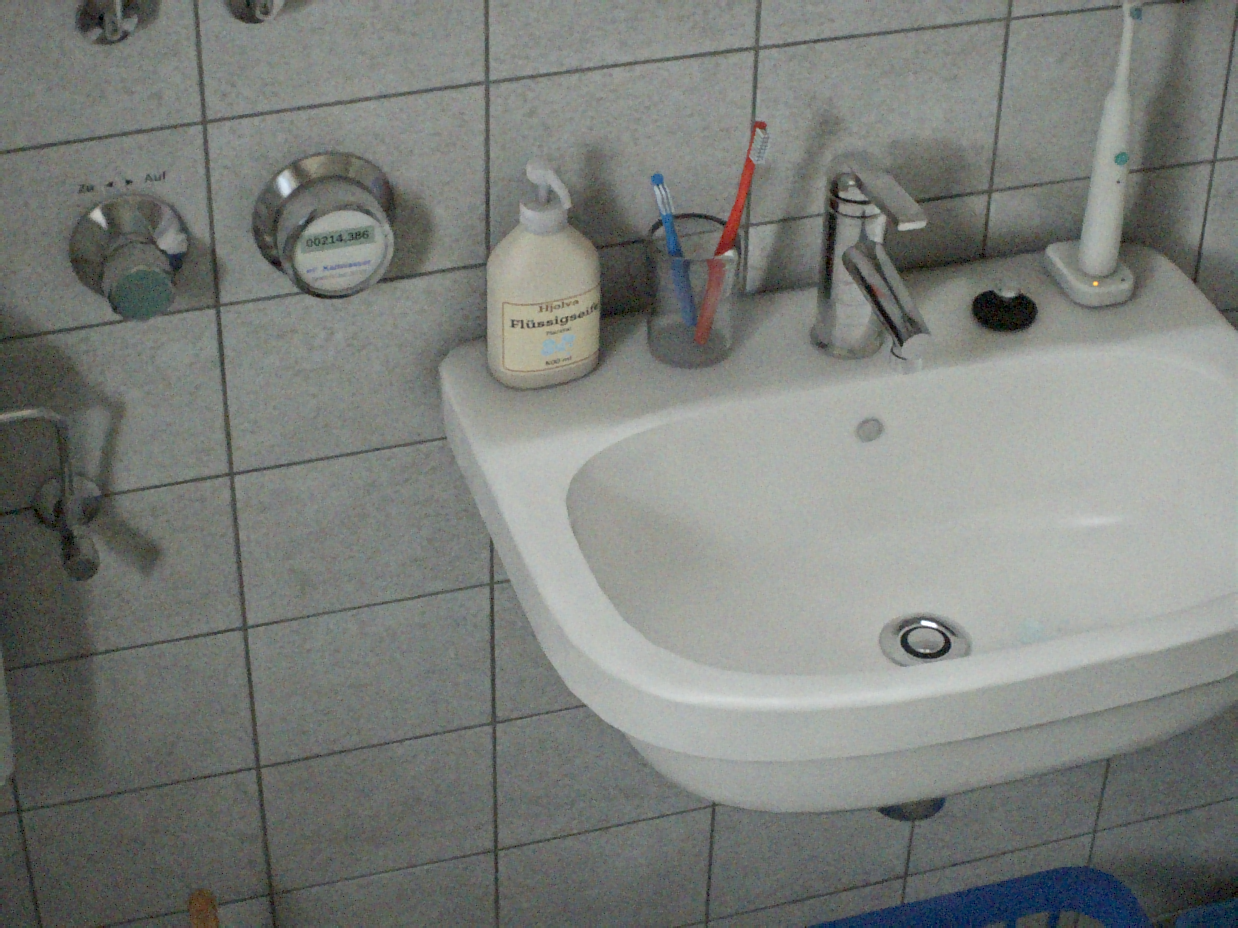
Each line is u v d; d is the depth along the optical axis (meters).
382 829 2.189
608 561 1.851
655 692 1.607
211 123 1.750
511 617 2.093
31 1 1.654
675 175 1.892
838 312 1.884
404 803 2.179
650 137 1.866
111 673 2.002
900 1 1.861
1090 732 1.714
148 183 1.761
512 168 1.845
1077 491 1.974
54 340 1.811
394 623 2.060
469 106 1.804
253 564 1.982
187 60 1.715
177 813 2.108
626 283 1.935
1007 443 1.951
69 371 1.830
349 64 1.756
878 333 1.919
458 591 2.062
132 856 2.121
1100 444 1.959
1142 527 1.957
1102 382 1.934
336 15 1.730
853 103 1.902
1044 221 2.022
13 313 1.787
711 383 1.874
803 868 2.384
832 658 1.852
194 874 2.154
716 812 2.303
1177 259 2.088
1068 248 2.002
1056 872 2.330
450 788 2.185
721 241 1.851
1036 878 2.324
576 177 1.866
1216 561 1.903
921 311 1.957
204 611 1.994
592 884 2.309
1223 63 1.984
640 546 1.873
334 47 1.744
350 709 2.099
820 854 2.380
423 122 1.801
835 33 1.861
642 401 1.854
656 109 1.853
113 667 1.999
